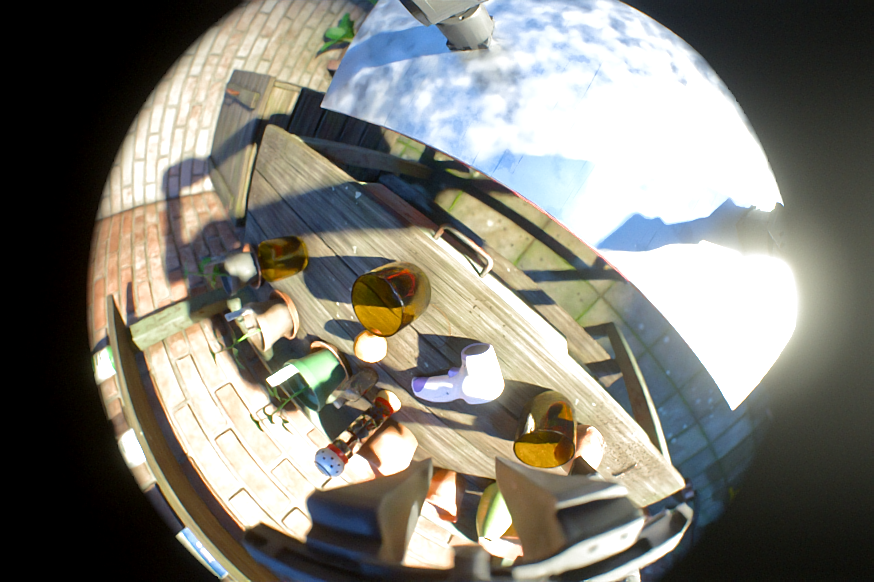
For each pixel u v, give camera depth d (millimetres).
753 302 121
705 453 750
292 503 352
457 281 304
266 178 420
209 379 417
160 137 370
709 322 166
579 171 198
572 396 283
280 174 393
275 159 388
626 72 126
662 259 183
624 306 888
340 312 425
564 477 69
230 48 351
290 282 478
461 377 305
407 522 75
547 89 177
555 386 290
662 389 875
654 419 400
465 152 241
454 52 195
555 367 283
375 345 353
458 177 1038
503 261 784
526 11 135
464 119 227
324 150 519
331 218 363
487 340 313
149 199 489
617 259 209
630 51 109
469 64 196
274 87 413
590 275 925
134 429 122
